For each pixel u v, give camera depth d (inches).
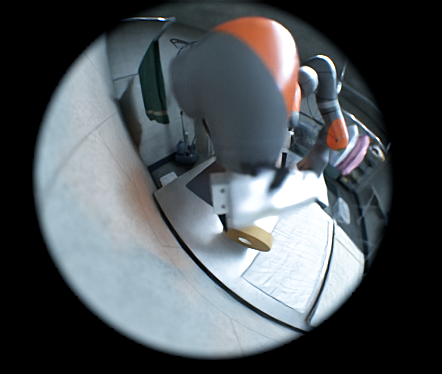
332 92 5.70
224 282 7.82
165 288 2.34
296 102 7.61
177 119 57.07
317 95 9.13
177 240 12.34
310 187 2.07
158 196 15.79
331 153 34.30
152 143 54.40
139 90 29.33
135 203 6.82
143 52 15.92
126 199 5.43
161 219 12.80
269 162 3.62
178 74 2.28
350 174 47.54
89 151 2.57
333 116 8.40
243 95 2.26
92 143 2.98
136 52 13.90
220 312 2.71
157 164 66.45
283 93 2.01
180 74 2.28
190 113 3.95
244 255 10.21
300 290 4.85
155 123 48.04
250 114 2.61
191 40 22.18
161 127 52.57
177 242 11.42
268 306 4.62
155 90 16.82
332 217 39.03
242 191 2.26
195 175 19.51
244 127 2.94
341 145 9.24
